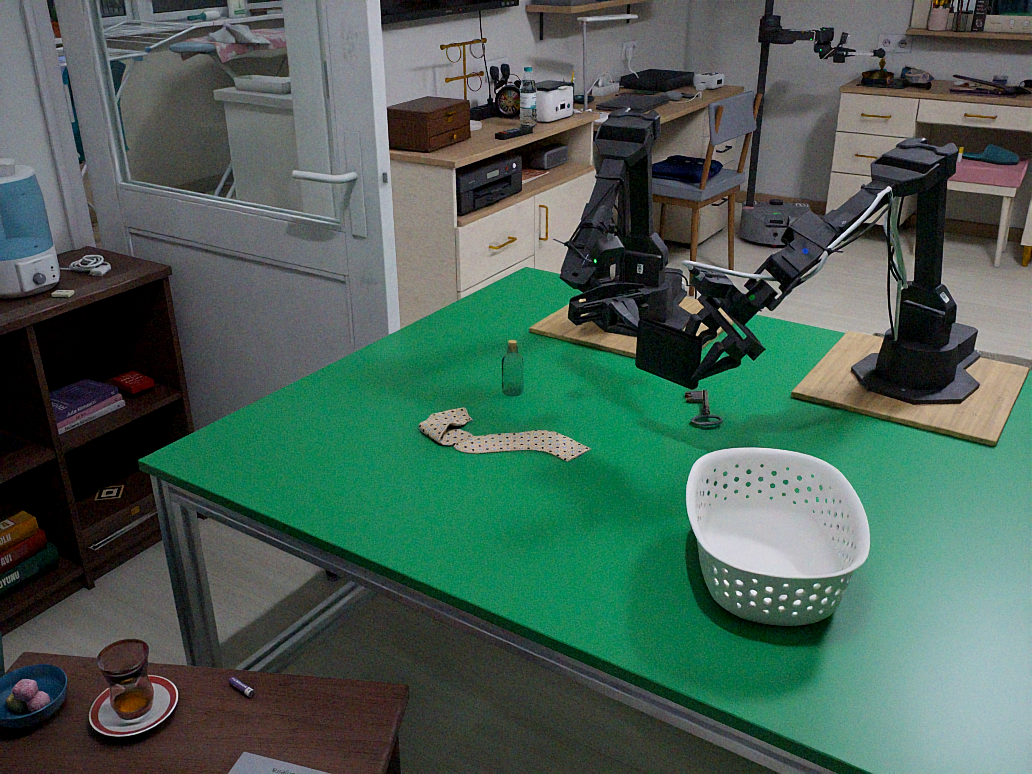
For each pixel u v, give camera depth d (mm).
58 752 1214
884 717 1057
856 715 1060
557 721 2036
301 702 1289
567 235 3932
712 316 1515
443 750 1967
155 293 2458
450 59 3717
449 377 1845
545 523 1399
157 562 2549
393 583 1331
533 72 4233
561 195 3815
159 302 2463
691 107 4368
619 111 1845
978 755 1009
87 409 2398
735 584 1166
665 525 1393
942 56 4855
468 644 2253
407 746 1977
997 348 3763
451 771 1919
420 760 1944
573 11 3976
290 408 1733
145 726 1234
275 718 1263
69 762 1200
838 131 4822
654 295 1996
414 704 2083
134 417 2446
